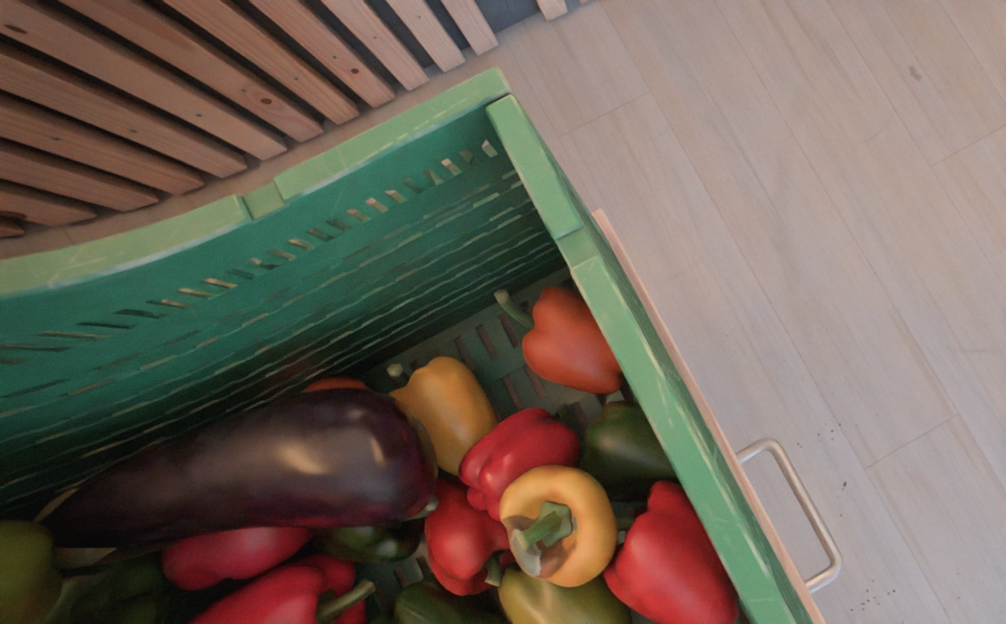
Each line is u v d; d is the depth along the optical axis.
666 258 1.017
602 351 0.428
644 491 0.407
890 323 1.009
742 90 1.065
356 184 0.262
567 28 1.075
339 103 0.982
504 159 0.305
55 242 0.999
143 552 0.368
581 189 1.032
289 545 0.406
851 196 1.041
